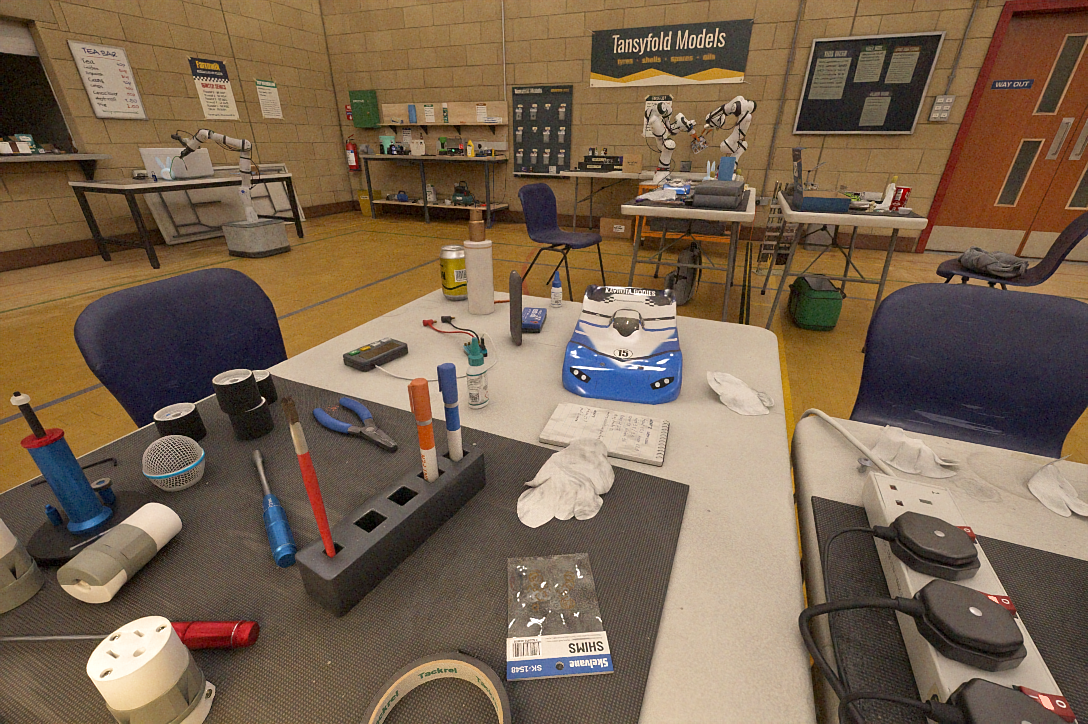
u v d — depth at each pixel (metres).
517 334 0.795
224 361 1.100
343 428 0.555
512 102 5.881
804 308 2.856
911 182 4.702
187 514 0.440
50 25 4.021
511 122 5.989
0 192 3.924
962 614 0.291
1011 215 4.644
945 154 4.517
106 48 4.375
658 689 0.306
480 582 0.374
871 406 1.103
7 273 3.960
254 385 0.539
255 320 1.169
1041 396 0.961
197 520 0.433
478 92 5.993
